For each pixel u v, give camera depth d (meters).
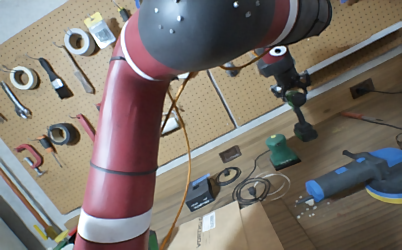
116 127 0.254
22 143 0.974
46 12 0.864
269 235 0.494
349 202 0.474
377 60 0.912
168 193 1.015
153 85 0.290
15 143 0.974
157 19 0.159
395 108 0.732
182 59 0.180
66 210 1.059
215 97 0.926
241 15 0.154
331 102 0.912
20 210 1.085
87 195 0.249
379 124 0.692
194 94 0.922
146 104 0.281
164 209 0.903
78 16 0.846
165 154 0.988
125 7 0.839
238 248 0.499
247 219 0.582
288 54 0.544
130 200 0.247
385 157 0.426
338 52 0.881
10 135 0.964
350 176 0.424
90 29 0.793
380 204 0.432
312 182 0.453
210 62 0.184
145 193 0.265
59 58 0.884
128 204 0.246
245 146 0.959
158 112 0.301
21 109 0.911
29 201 1.073
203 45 0.159
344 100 0.910
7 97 0.923
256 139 0.951
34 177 1.015
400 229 0.367
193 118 0.948
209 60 0.179
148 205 0.273
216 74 0.902
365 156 0.443
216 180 0.908
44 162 0.997
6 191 1.059
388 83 0.893
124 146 0.252
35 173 1.010
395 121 0.664
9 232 0.991
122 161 0.248
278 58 0.539
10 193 1.062
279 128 0.939
